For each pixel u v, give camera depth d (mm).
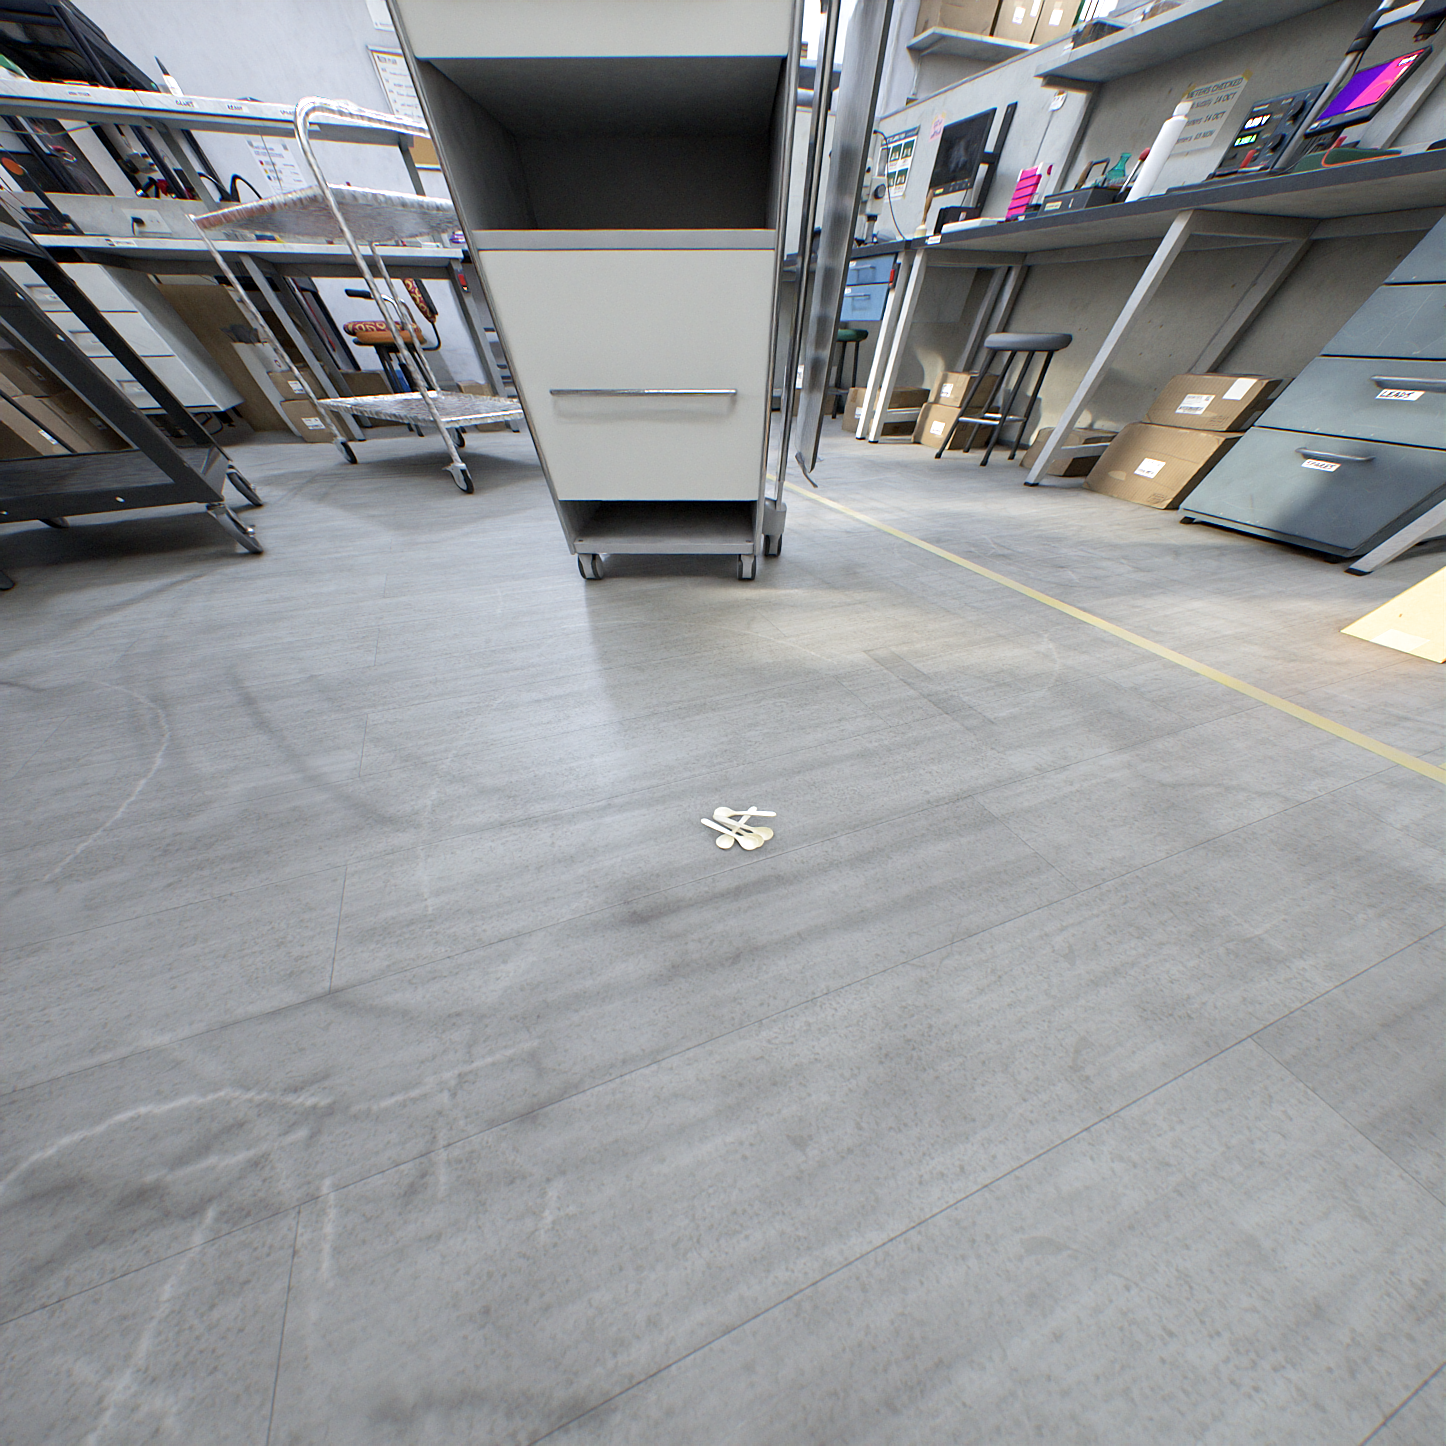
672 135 689
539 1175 328
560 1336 276
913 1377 265
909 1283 291
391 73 2460
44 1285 291
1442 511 960
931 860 519
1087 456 1728
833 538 1287
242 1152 338
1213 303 1470
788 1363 269
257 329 2181
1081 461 1740
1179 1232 307
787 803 581
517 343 679
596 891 492
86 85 1557
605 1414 257
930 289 1919
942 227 1645
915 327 2394
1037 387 1775
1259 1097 361
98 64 1699
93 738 673
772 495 1604
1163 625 918
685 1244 304
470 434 2475
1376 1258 299
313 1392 262
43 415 1842
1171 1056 381
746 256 598
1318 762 633
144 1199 320
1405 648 838
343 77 2434
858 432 2319
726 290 627
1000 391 2145
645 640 878
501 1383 264
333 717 708
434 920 468
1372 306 943
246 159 2539
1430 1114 353
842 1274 294
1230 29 1214
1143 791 595
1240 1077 370
